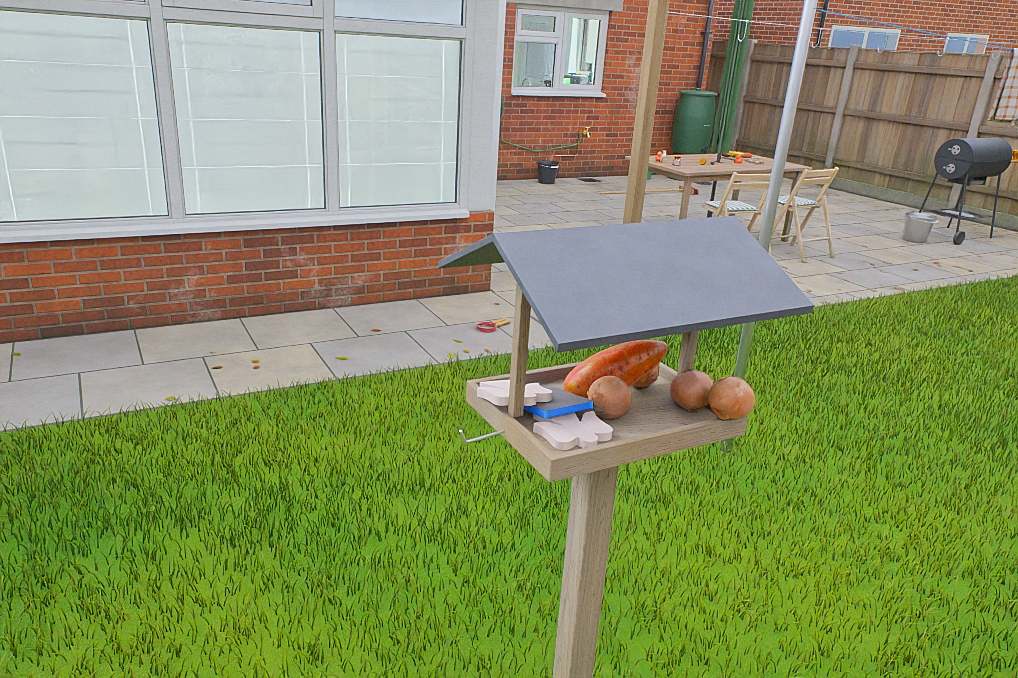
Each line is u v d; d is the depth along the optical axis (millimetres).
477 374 4273
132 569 2711
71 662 2325
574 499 1454
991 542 3161
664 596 2676
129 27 4266
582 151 10507
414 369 4397
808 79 11097
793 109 3148
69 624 2463
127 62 4317
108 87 4308
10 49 4063
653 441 1256
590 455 1200
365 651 2418
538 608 2609
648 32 4347
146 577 2677
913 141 9843
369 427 3739
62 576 2663
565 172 10495
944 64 9398
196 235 4682
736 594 2724
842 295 6218
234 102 4629
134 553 2766
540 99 9938
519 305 1214
